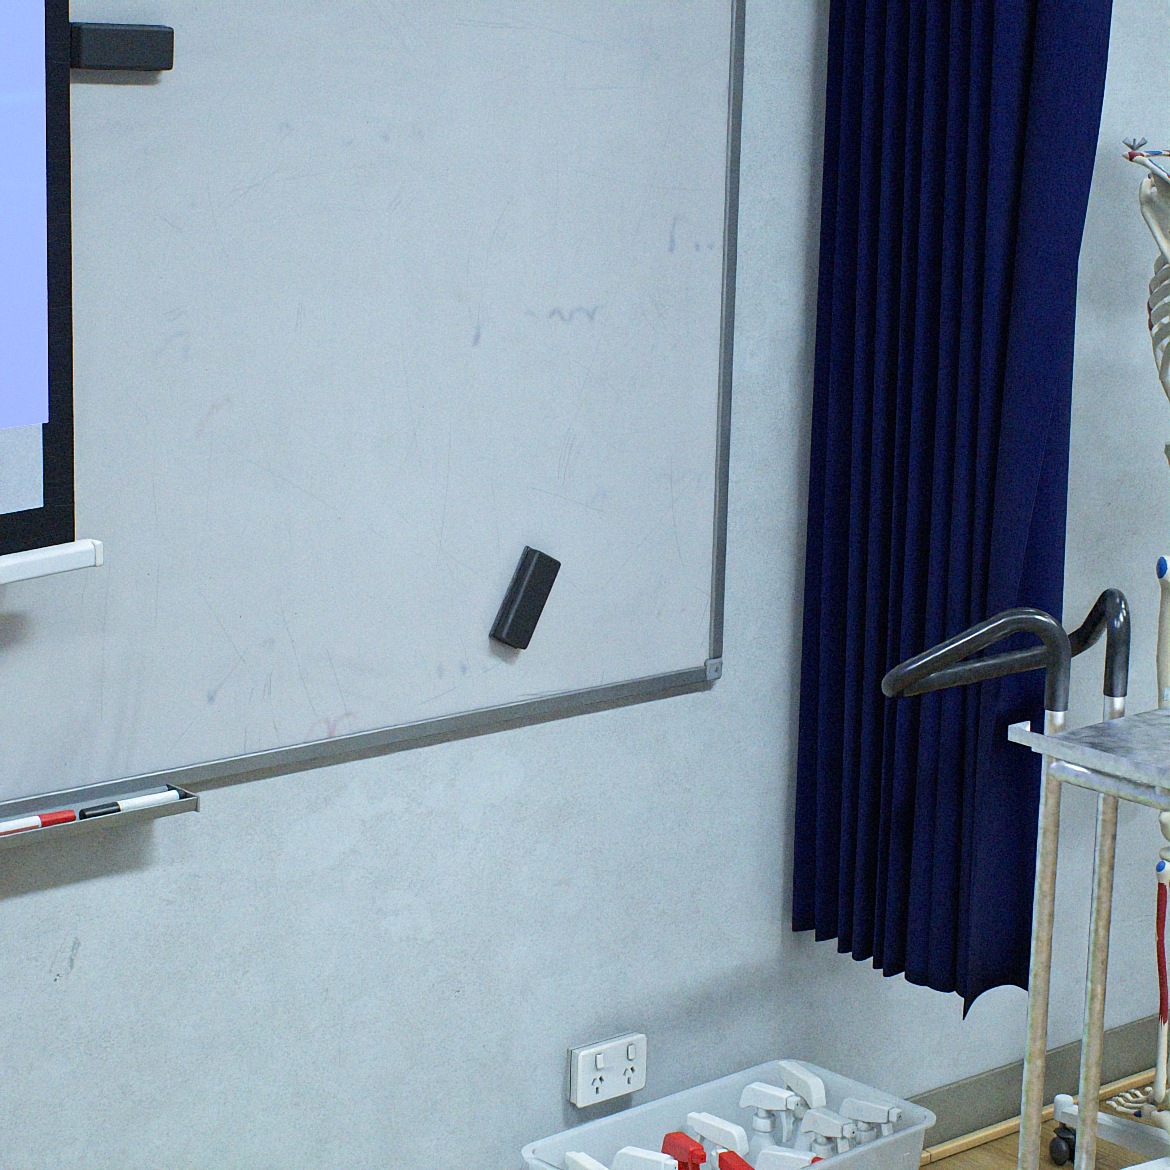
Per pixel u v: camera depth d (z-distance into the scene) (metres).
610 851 4.089
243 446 3.555
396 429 3.700
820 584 4.204
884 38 3.966
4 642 3.388
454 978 3.944
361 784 3.782
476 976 3.969
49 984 3.527
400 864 3.848
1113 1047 4.903
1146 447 4.696
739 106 3.972
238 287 3.510
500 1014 4.009
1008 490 3.861
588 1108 4.150
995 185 3.824
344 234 3.596
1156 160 4.587
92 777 3.498
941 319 3.926
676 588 4.063
